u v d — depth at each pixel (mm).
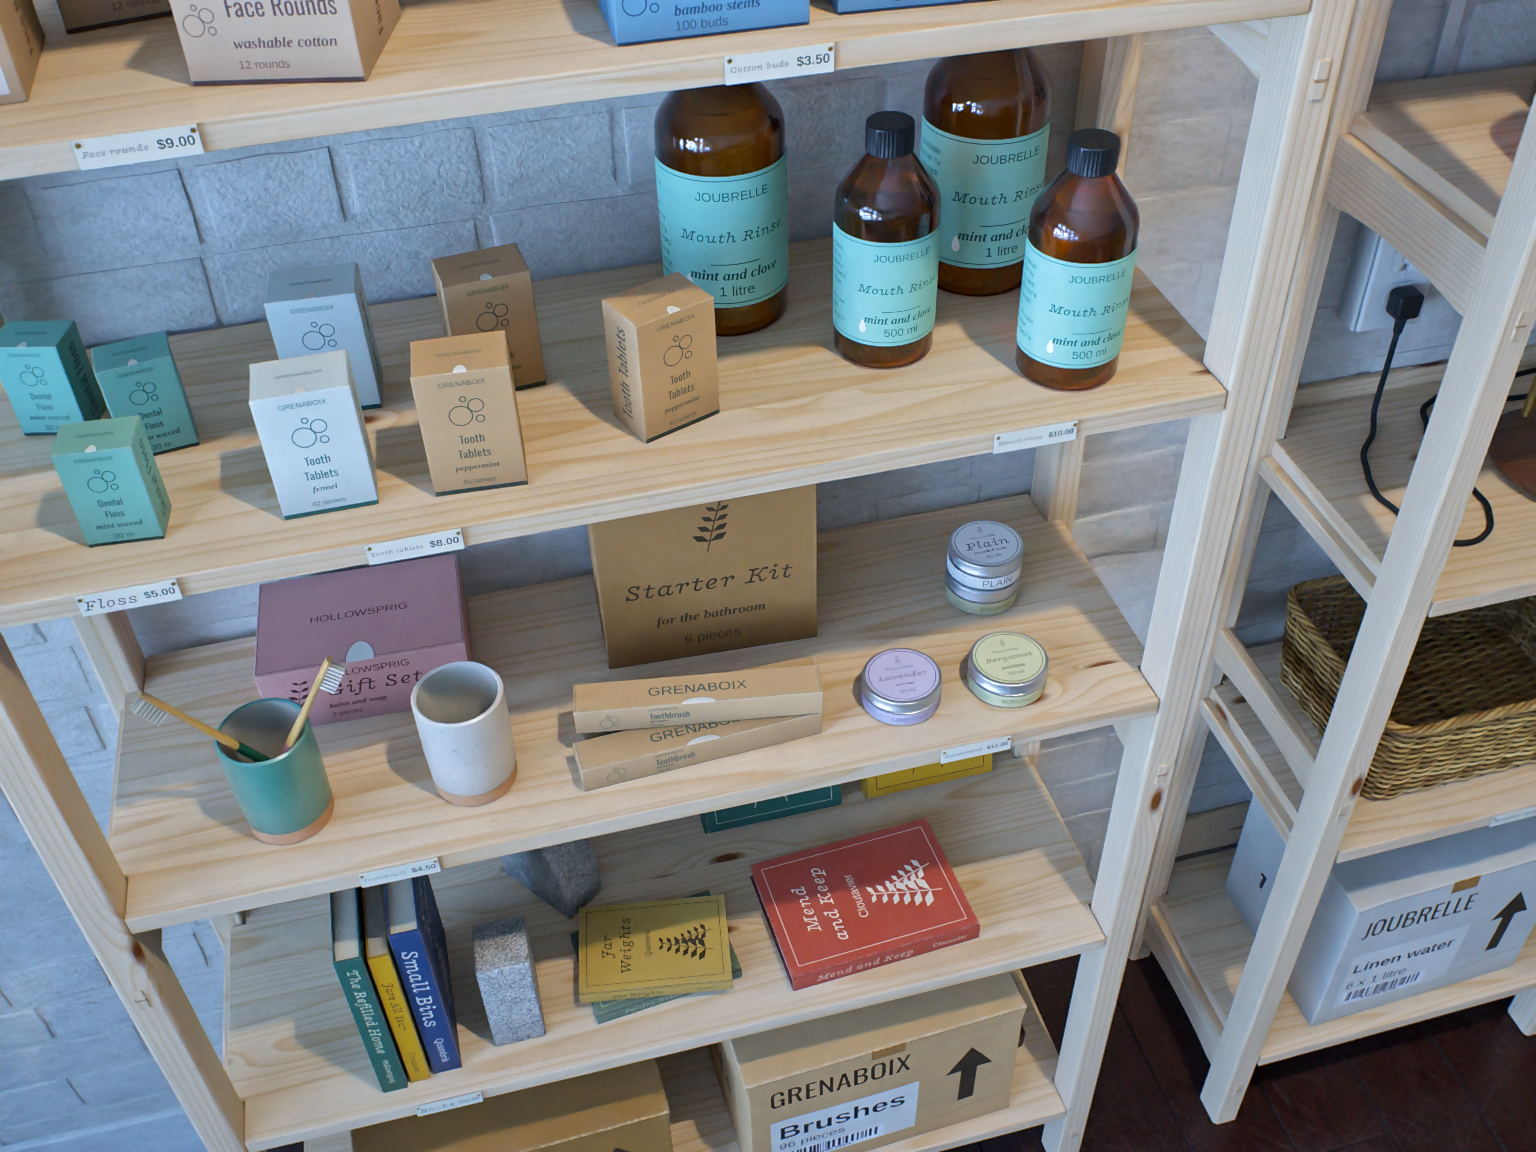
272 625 1255
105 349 984
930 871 1534
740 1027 1425
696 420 1030
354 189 1111
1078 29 838
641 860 1578
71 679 1338
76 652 1322
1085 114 1192
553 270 1198
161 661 1322
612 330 984
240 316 1153
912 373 1074
